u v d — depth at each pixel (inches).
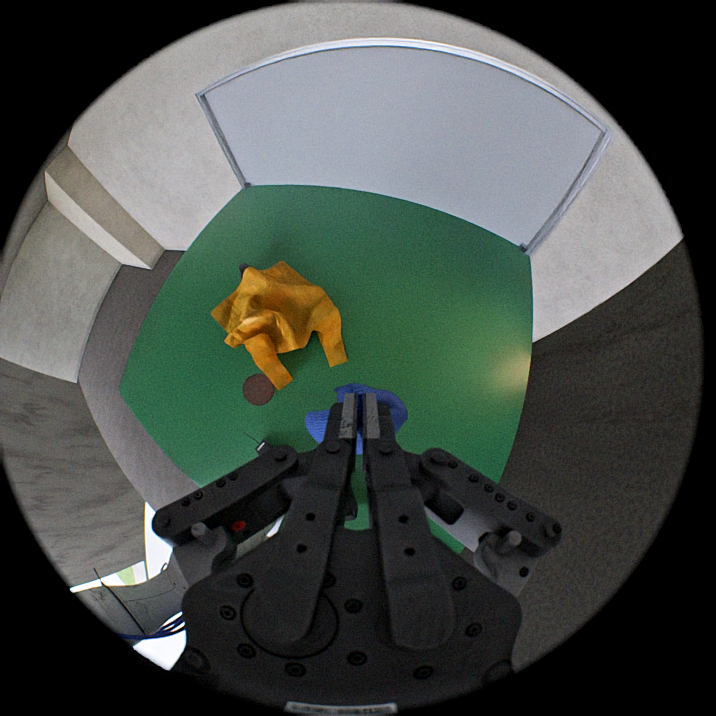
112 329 77.49
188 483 52.47
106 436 59.89
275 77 9.15
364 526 16.60
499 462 16.73
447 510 2.34
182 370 22.76
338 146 20.94
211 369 22.32
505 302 21.13
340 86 10.80
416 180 22.67
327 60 6.72
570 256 20.68
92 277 72.10
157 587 3.42
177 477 53.17
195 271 27.21
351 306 22.58
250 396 18.46
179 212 50.26
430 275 22.82
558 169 8.70
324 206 27.75
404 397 19.65
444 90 7.87
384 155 20.47
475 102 7.65
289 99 13.27
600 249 14.24
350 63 7.04
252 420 20.35
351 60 6.56
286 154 24.05
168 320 25.32
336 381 20.65
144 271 85.09
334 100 13.16
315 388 20.66
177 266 28.49
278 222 27.72
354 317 22.21
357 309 22.42
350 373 20.73
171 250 84.91
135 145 16.23
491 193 18.48
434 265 23.15
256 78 8.82
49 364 44.73
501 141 10.74
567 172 8.03
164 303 26.46
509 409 18.04
